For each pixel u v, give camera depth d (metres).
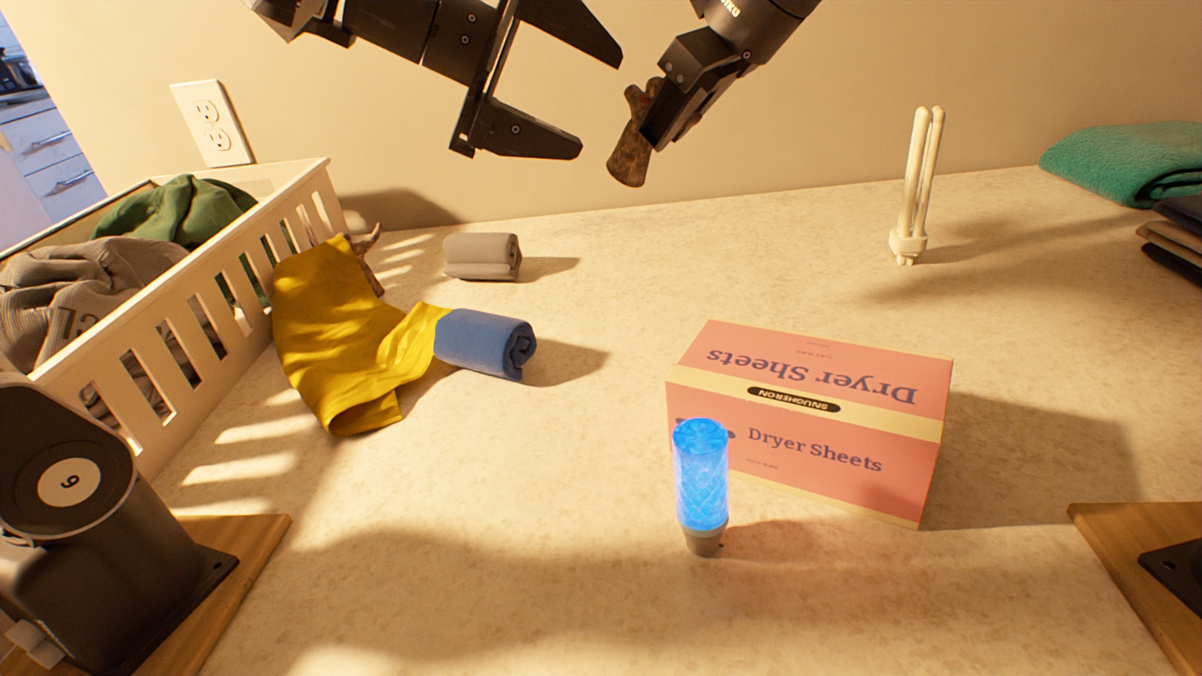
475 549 0.417
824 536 0.392
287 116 0.857
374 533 0.439
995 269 0.638
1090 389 0.474
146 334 0.521
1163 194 0.694
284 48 0.808
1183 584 0.325
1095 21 0.764
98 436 0.325
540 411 0.532
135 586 0.368
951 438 0.449
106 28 0.801
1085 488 0.399
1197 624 0.311
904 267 0.664
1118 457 0.417
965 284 0.621
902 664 0.321
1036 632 0.327
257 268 0.678
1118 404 0.457
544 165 0.885
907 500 0.377
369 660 0.359
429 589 0.394
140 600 0.373
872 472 0.379
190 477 0.514
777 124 0.844
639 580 0.381
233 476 0.509
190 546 0.406
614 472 0.461
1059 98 0.815
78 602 0.343
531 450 0.492
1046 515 0.386
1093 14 0.760
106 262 0.588
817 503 0.414
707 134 0.854
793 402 0.389
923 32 0.776
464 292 0.739
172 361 0.547
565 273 0.749
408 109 0.847
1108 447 0.425
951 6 0.759
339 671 0.355
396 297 0.750
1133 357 0.499
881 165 0.871
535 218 0.914
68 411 0.311
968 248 0.682
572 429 0.507
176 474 0.520
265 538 0.435
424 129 0.862
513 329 0.547
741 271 0.700
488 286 0.745
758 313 0.622
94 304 0.546
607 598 0.374
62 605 0.335
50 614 0.331
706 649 0.340
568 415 0.523
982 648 0.323
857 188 0.862
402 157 0.885
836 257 0.701
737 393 0.403
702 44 0.382
